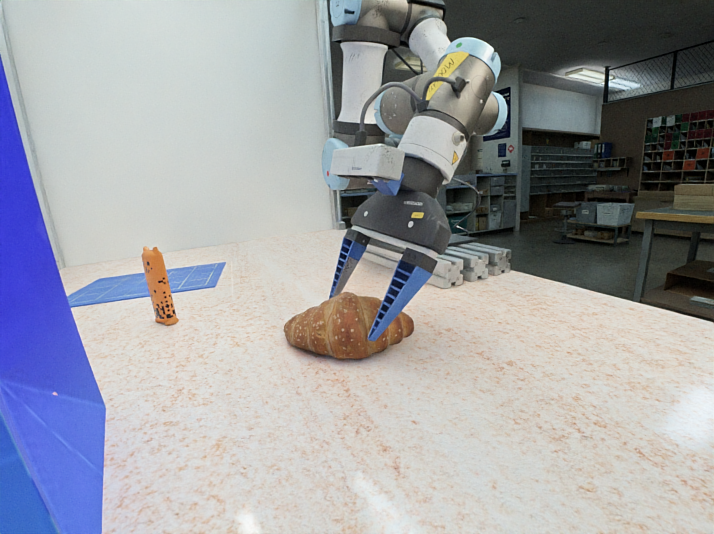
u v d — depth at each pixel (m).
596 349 0.287
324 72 1.069
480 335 0.337
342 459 0.192
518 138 5.653
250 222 1.103
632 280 2.949
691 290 1.967
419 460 0.187
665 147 4.574
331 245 0.904
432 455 0.190
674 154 4.499
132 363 0.318
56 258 0.847
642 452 0.172
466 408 0.229
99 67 0.819
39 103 0.777
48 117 0.793
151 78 0.881
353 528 0.148
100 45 0.808
